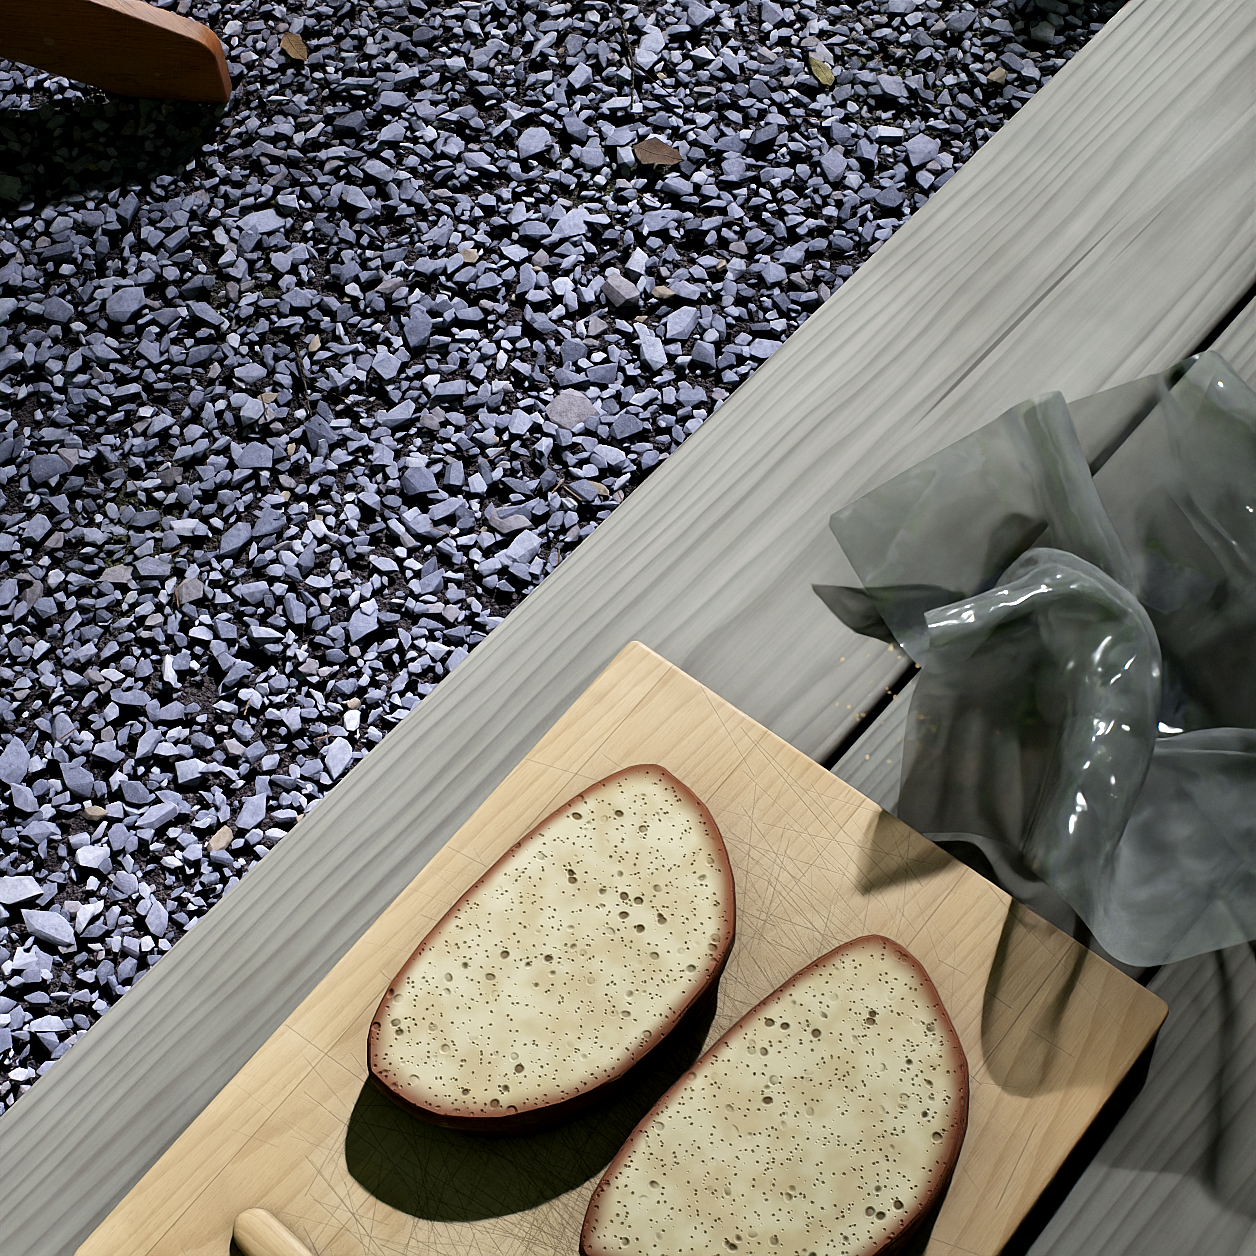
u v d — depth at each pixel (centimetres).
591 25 208.9
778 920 76.4
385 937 76.5
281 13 211.1
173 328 191.3
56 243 198.2
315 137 203.8
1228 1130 74.3
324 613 177.7
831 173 197.9
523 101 205.3
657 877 74.5
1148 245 93.6
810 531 86.8
